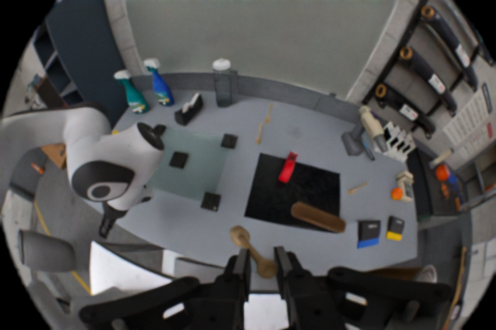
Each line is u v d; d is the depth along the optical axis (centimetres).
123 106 62.8
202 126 59.3
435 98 32.5
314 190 51.2
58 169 111.0
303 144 59.8
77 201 103.3
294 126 63.8
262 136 59.5
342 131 66.6
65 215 87.1
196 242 39.9
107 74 41.3
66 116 8.7
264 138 59.1
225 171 51.3
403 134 56.1
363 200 51.0
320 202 49.3
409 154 71.6
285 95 67.3
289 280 5.2
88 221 98.2
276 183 51.1
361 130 52.2
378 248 41.9
